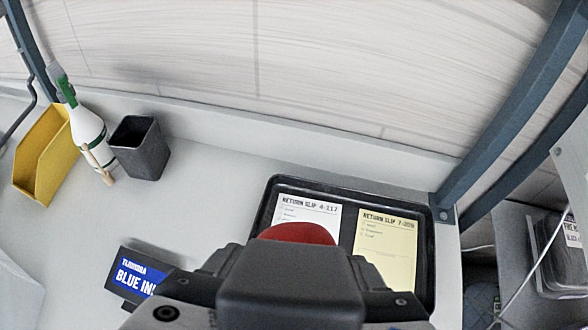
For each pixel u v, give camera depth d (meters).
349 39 0.296
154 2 0.284
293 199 0.421
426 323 0.067
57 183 0.366
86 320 0.245
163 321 0.055
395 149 0.398
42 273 0.263
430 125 0.371
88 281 0.284
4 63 0.411
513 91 0.258
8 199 0.319
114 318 0.262
